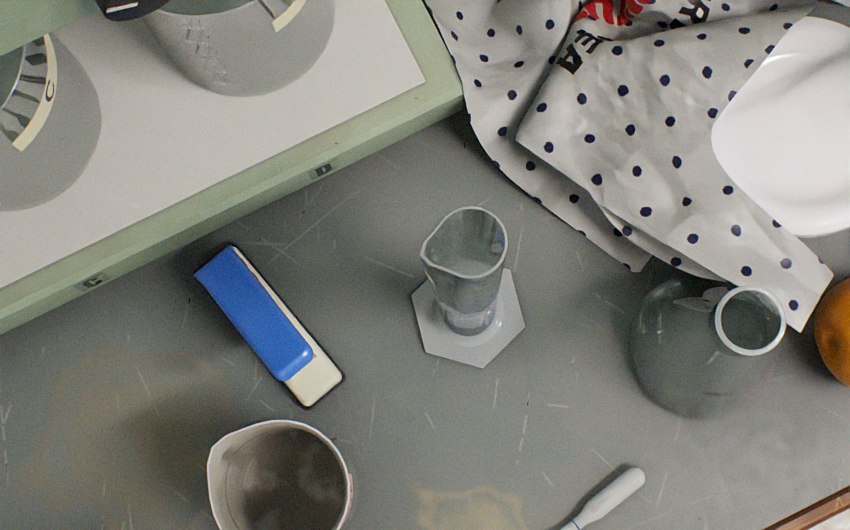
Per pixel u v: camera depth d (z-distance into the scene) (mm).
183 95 793
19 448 817
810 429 806
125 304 828
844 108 770
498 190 832
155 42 798
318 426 814
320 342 822
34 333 827
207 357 822
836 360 770
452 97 794
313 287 827
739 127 771
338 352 820
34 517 811
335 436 813
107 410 819
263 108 790
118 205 784
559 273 824
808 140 768
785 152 768
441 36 848
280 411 816
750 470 803
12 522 811
